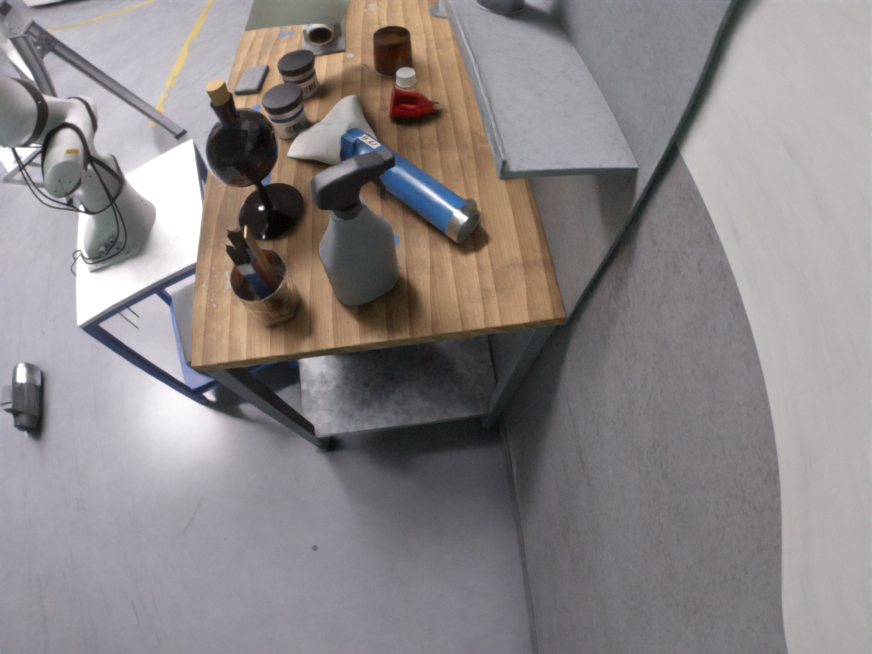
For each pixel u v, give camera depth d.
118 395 1.594
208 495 1.486
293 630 1.339
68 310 1.715
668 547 0.467
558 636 0.990
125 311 1.711
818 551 0.206
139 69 2.316
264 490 1.499
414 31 0.977
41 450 1.494
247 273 0.610
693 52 0.271
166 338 1.673
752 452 0.315
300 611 1.364
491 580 1.411
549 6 0.525
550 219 0.744
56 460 1.486
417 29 0.980
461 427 1.578
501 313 0.736
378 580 1.409
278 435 1.562
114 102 2.205
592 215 0.574
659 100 0.355
